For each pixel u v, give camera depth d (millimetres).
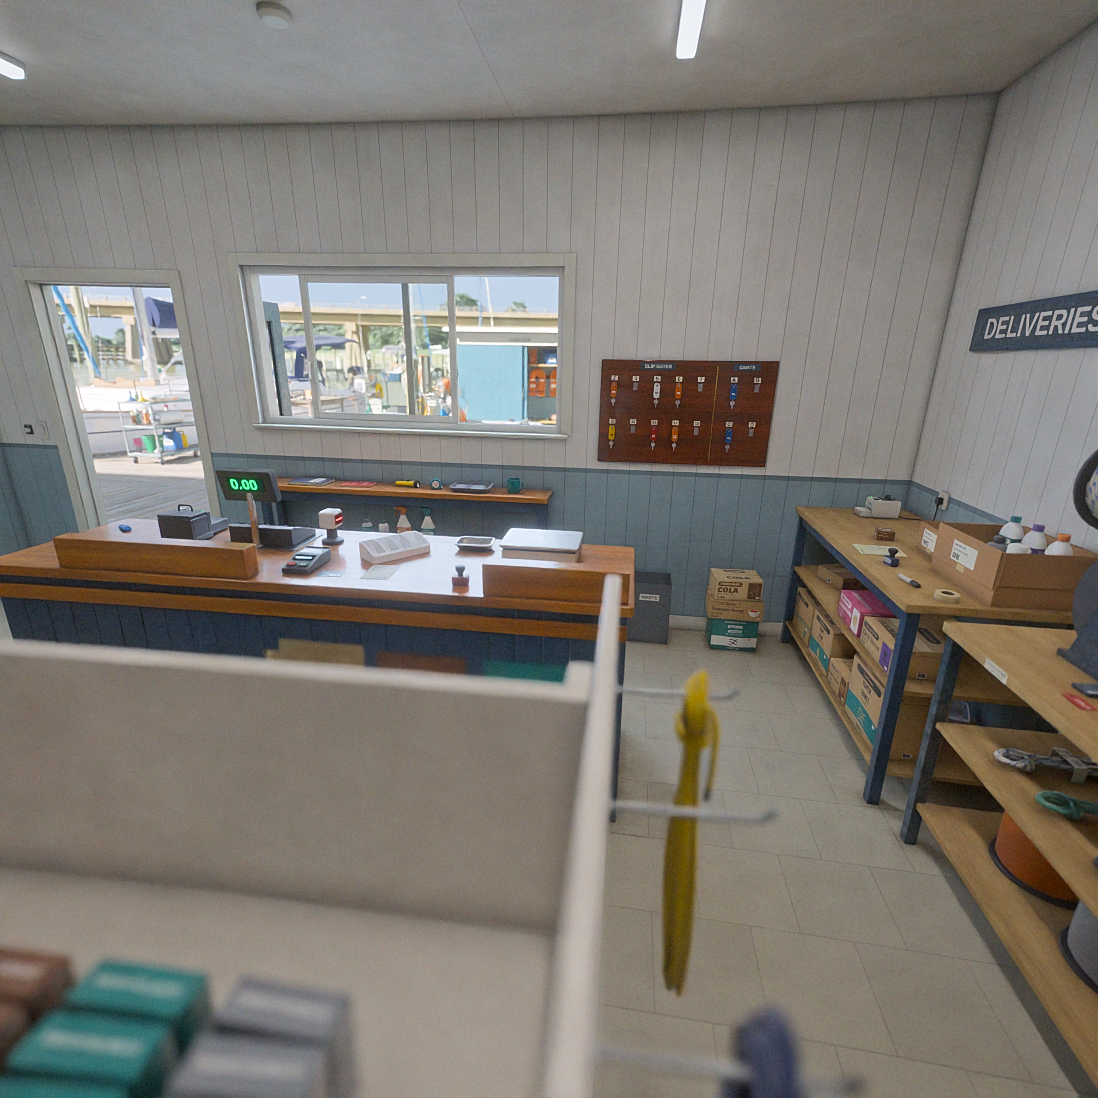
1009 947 1636
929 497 3212
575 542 2273
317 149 3335
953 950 1809
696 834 827
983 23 2288
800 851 2144
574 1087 268
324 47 2497
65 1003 467
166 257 3635
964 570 2226
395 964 625
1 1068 453
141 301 11956
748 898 1954
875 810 2349
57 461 4171
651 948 1784
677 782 2474
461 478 3800
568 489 3723
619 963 1739
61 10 2323
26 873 733
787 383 3360
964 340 2980
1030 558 2015
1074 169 2329
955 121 2911
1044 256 2452
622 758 2614
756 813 2316
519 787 606
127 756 666
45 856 732
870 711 2459
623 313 3367
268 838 675
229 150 3402
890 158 2987
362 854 663
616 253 3280
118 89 2977
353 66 2647
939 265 3094
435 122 3213
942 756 2428
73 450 4150
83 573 2180
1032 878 1790
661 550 3760
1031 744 1926
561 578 1942
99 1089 412
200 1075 418
